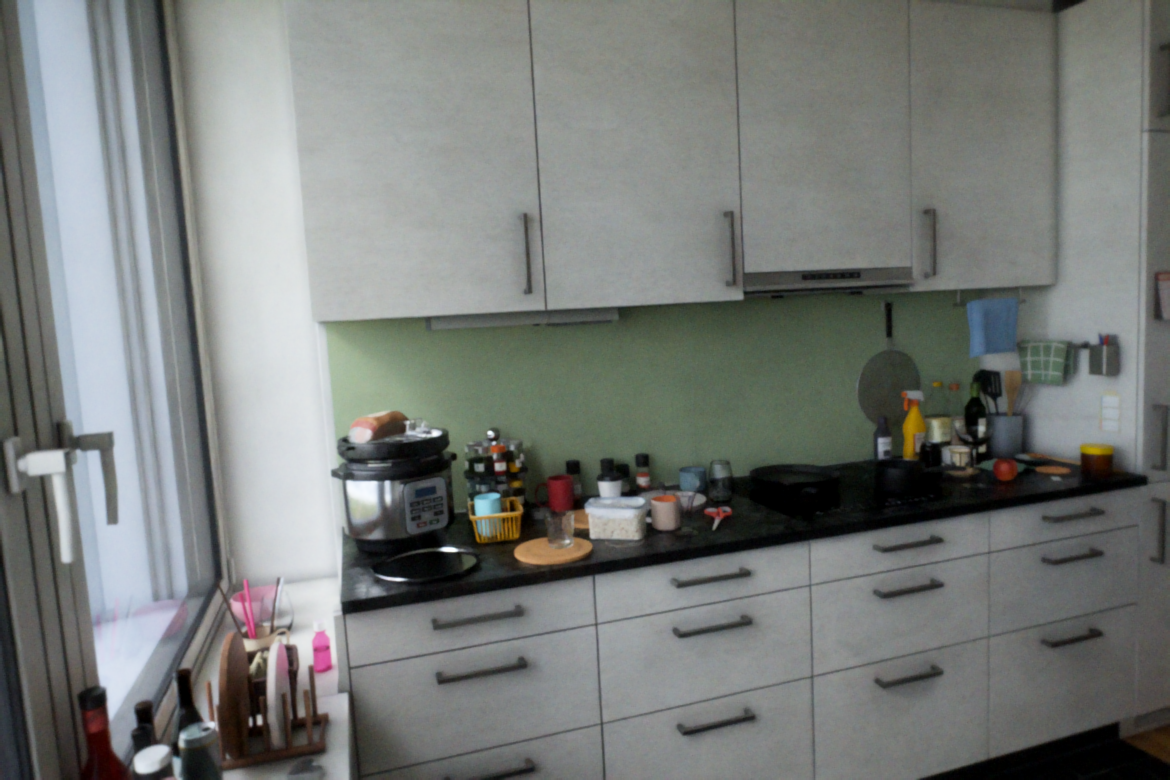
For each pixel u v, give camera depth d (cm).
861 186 229.7
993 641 220.5
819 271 227.6
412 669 169.5
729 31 212.5
